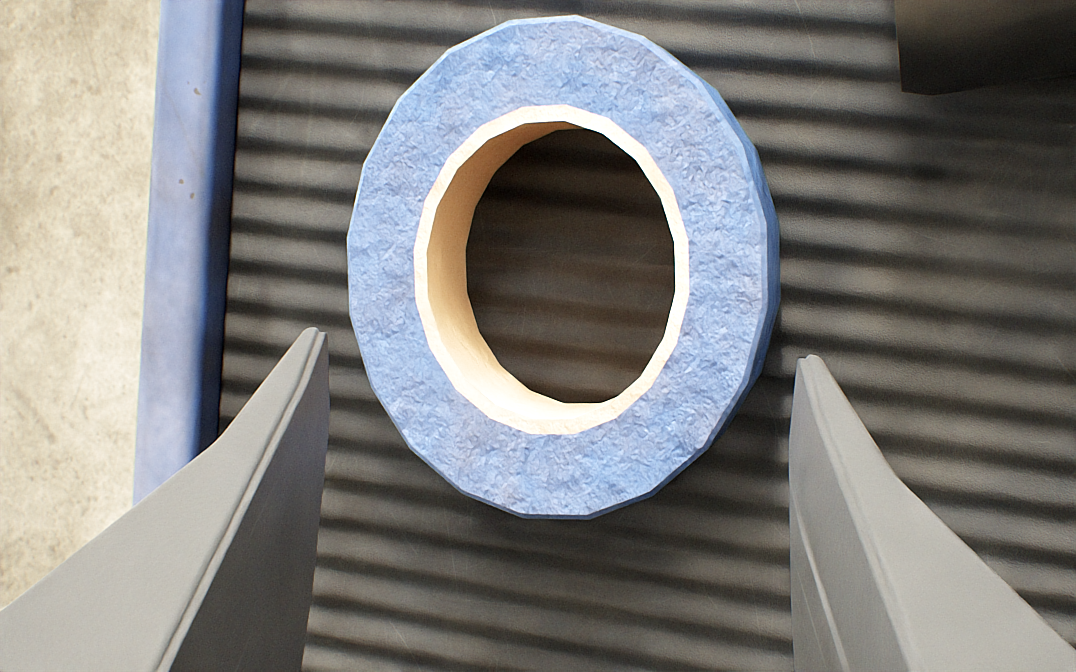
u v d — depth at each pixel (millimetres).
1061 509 220
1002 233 220
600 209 235
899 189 223
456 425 223
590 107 215
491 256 240
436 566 246
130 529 144
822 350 228
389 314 225
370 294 226
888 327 225
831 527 162
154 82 1349
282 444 162
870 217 224
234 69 249
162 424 249
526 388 240
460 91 220
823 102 225
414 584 248
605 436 218
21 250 1396
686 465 215
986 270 221
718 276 212
